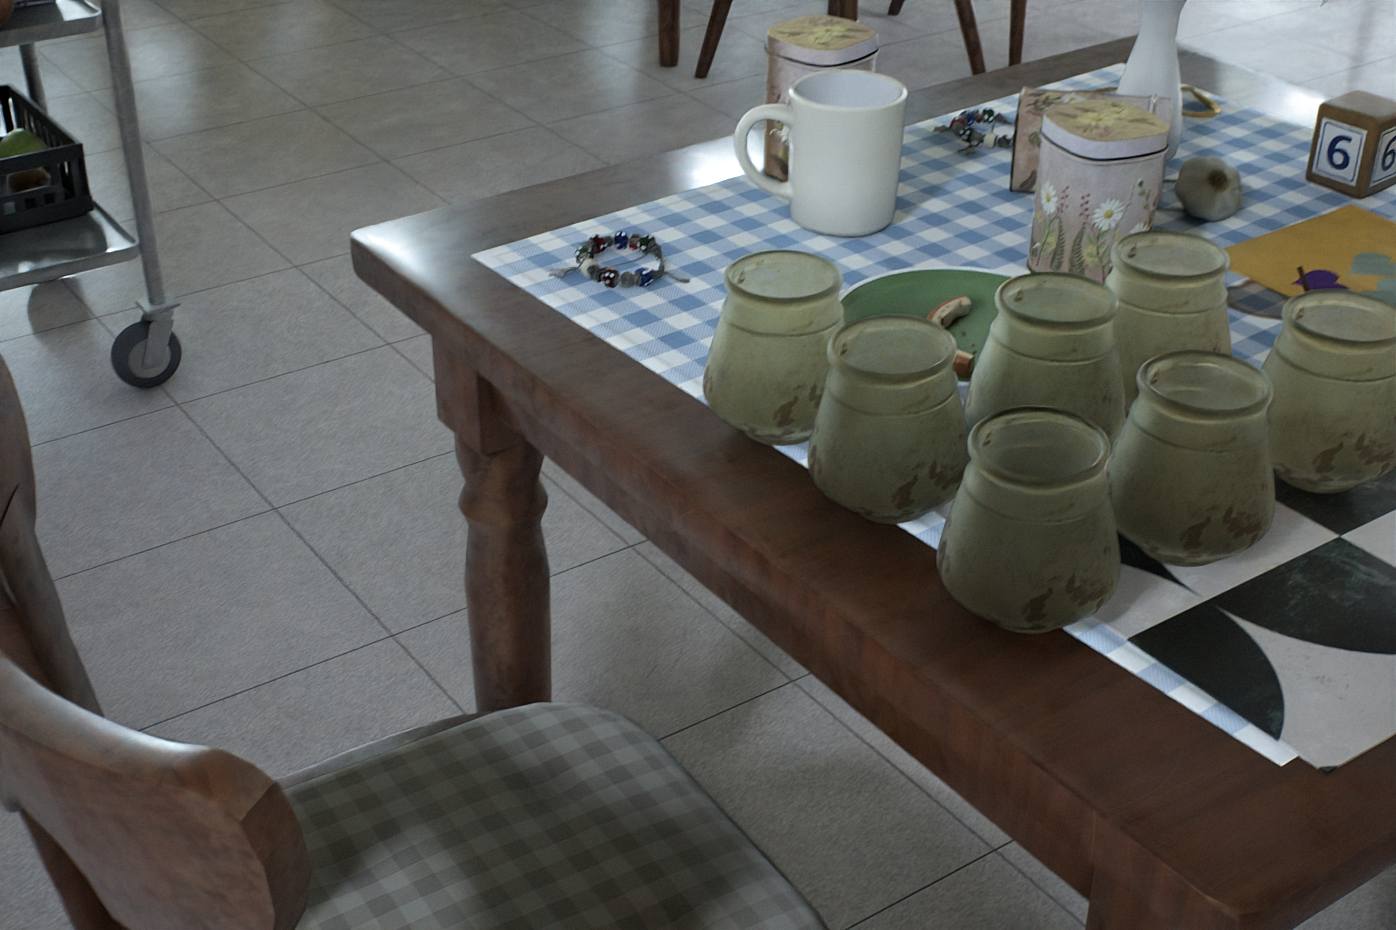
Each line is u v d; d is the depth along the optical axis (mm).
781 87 1315
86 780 700
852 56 1294
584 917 1081
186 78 3738
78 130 3484
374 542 2288
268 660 2080
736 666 2079
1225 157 1401
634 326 1148
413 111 3588
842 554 932
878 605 894
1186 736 811
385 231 1269
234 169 3325
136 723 1982
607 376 1092
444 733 1233
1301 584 909
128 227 3101
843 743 1965
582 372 1096
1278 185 1354
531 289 1192
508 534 1345
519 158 3384
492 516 1335
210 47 3905
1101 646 867
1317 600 898
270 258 3001
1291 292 1193
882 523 957
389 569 2237
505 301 1177
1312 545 939
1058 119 1166
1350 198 1334
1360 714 822
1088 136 1141
